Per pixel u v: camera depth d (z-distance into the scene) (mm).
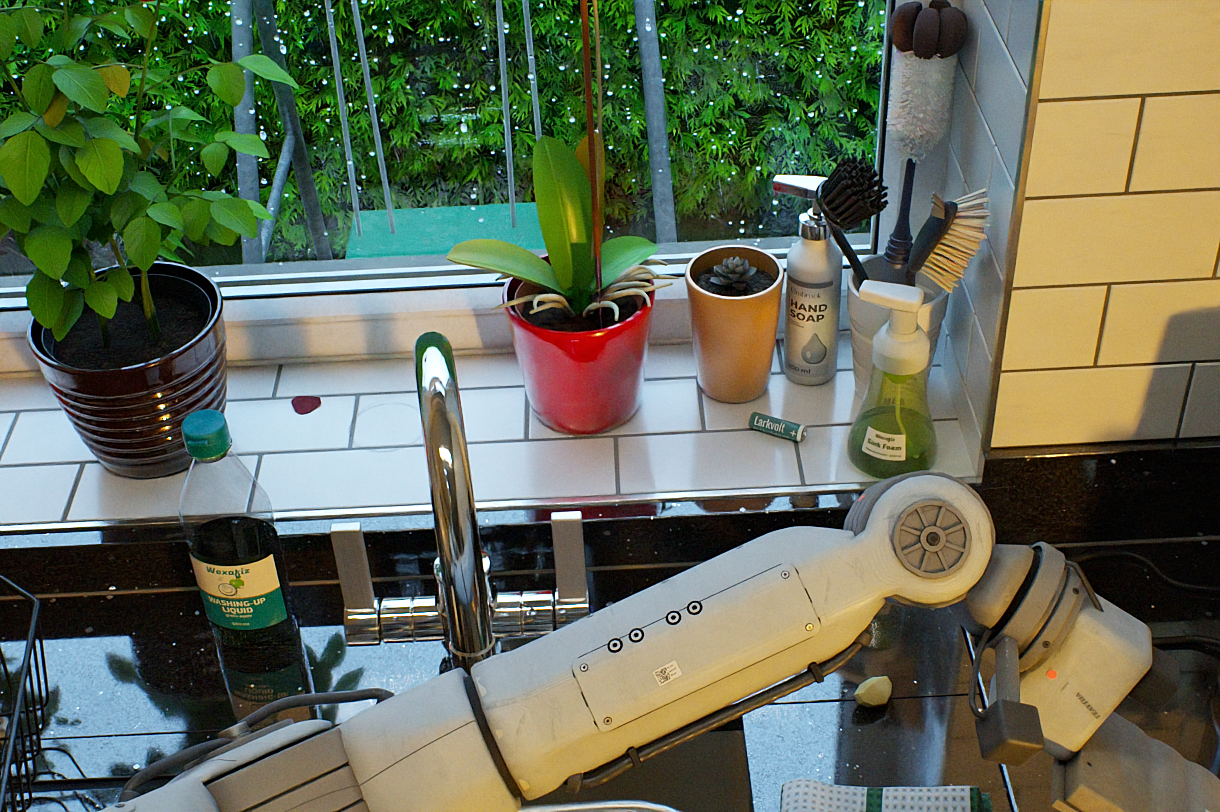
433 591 1328
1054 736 857
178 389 1300
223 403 1372
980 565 822
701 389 1425
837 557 822
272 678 1260
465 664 942
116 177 1152
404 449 1384
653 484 1335
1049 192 1139
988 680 1227
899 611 1288
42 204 1200
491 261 1322
